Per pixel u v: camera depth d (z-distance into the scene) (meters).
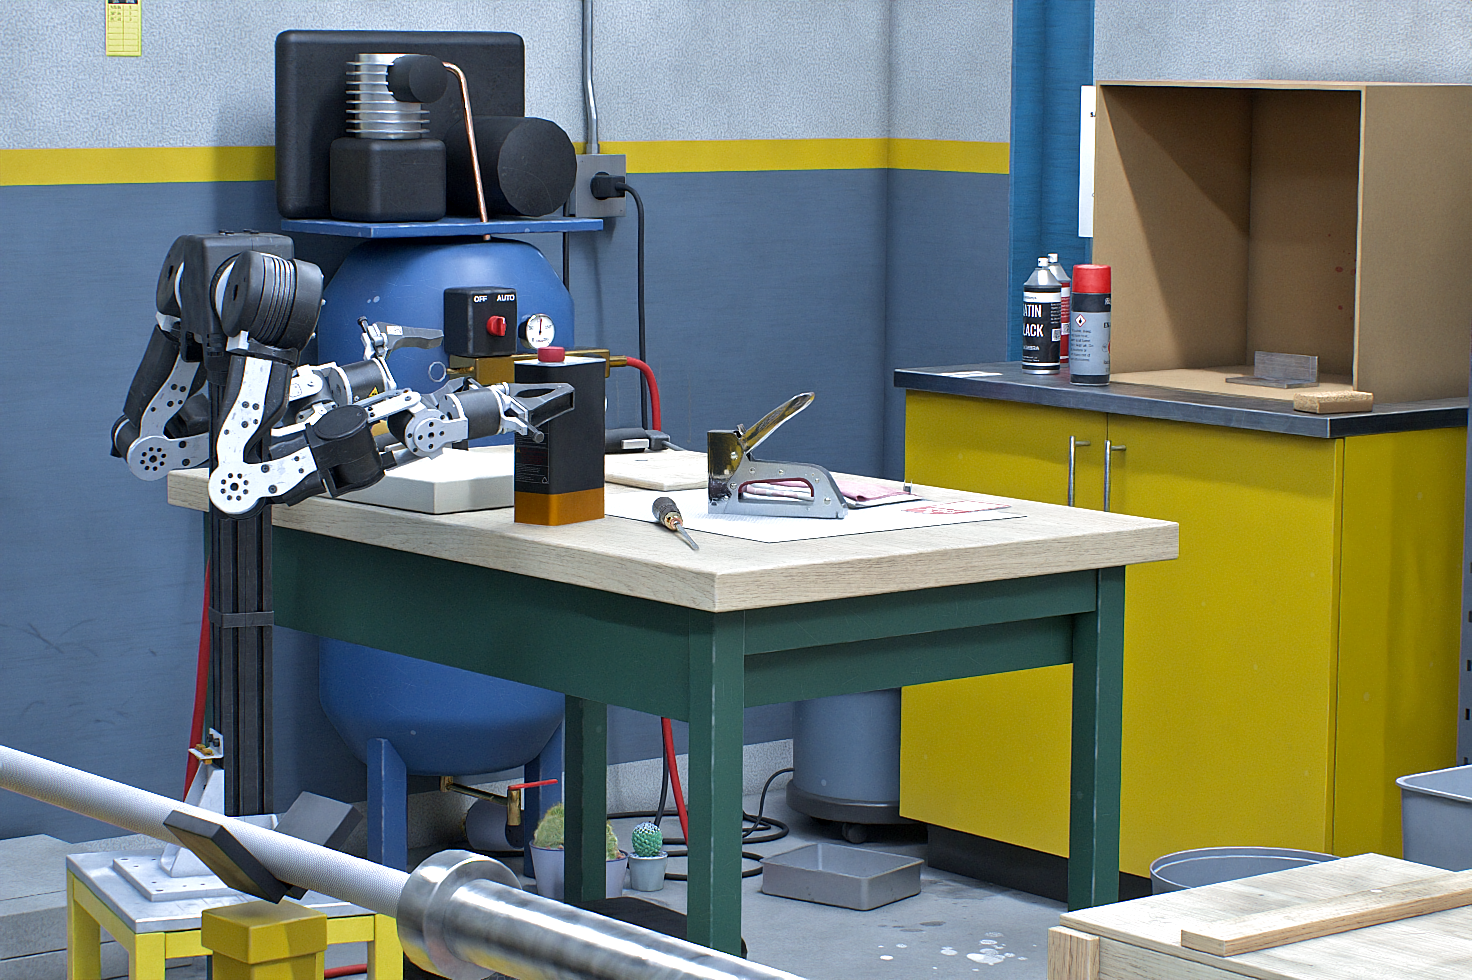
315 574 4.718
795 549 4.211
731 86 7.090
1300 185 6.501
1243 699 5.953
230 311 4.216
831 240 7.287
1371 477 5.823
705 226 7.083
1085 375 6.222
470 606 4.458
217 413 4.370
